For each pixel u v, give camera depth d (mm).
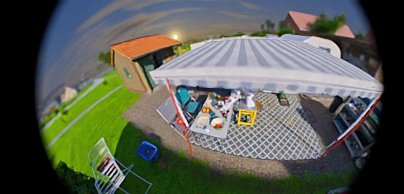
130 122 2782
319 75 439
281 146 1463
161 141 2088
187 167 1497
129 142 2017
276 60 828
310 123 1596
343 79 318
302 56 888
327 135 1102
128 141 2039
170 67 1132
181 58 1518
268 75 640
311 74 473
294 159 1120
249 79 723
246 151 1618
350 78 278
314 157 929
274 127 1917
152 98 4107
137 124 2679
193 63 1081
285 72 569
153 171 1382
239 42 2145
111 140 2003
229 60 980
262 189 904
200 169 1446
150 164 1519
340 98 1184
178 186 1151
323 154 811
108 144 1840
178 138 2152
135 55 3273
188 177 1312
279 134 1716
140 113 3207
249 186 1017
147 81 4540
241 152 1626
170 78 1052
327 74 416
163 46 4730
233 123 2330
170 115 1938
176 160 1638
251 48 1469
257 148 1609
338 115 1094
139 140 2103
